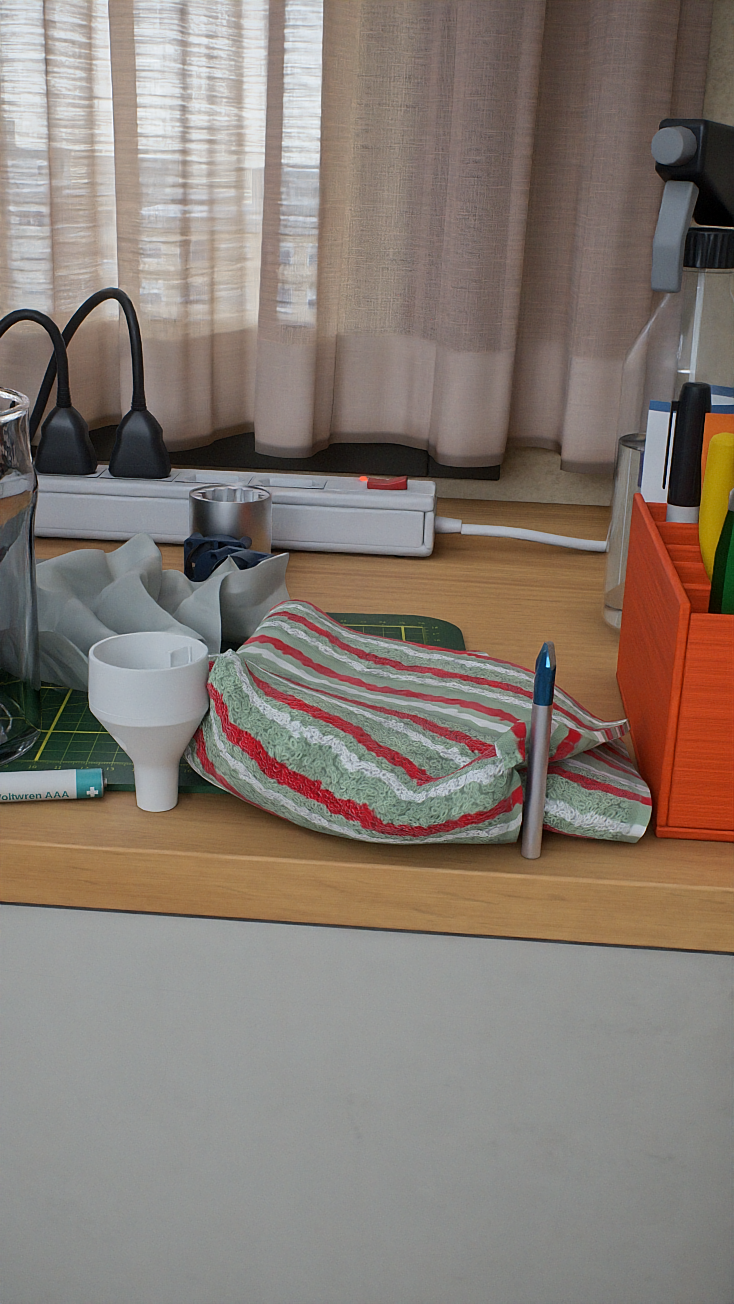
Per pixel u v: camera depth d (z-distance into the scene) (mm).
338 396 969
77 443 884
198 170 900
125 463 885
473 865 508
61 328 939
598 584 840
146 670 505
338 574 842
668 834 532
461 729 533
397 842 507
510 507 1010
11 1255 581
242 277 965
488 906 508
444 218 917
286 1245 568
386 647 610
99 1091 551
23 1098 555
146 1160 560
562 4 898
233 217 941
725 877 506
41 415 925
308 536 875
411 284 949
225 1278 576
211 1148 556
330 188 896
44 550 869
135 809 542
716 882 503
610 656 722
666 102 854
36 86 867
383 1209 559
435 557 883
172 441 930
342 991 529
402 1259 566
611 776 538
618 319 883
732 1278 557
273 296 902
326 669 579
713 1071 527
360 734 513
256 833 526
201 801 550
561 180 933
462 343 892
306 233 879
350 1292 573
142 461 883
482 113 848
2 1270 584
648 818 518
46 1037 545
